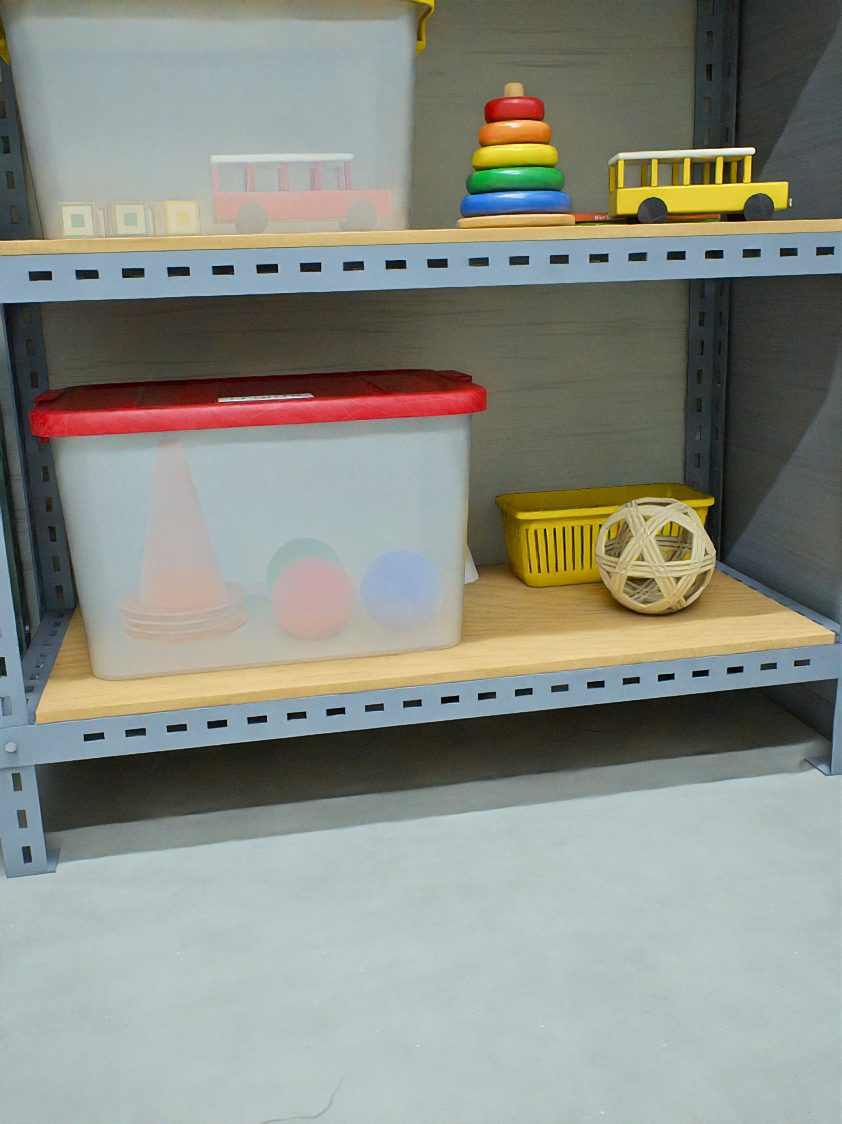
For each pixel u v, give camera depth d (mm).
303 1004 852
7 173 1282
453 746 1315
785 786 1184
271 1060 791
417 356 1425
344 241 970
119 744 1037
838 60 1158
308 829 1126
